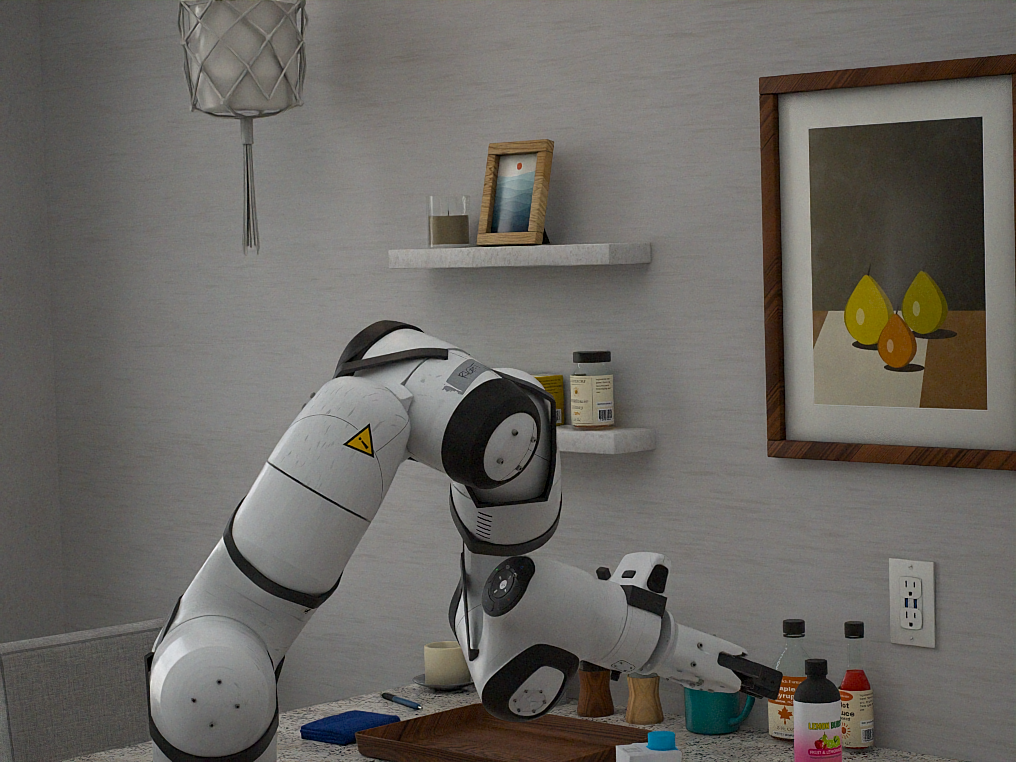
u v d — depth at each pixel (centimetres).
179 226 404.8
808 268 307.4
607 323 335.1
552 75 339.5
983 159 287.3
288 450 203.2
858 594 306.6
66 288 430.1
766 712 319.0
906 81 293.2
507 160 340.4
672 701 331.0
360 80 369.1
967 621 294.8
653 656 240.8
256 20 356.0
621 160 331.1
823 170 304.6
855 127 300.6
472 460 205.1
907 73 292.9
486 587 235.1
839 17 302.7
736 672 245.4
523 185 337.1
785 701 307.4
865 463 304.4
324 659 384.8
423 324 362.5
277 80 358.5
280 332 387.3
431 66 357.4
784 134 308.8
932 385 294.8
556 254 328.8
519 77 344.3
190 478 407.3
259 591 204.8
